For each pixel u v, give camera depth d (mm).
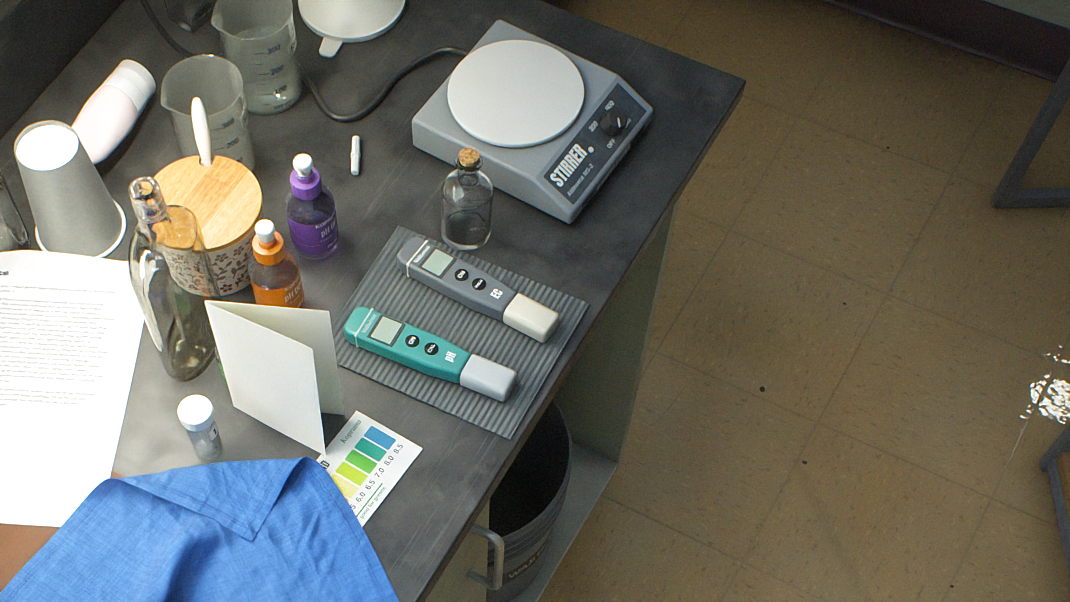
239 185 1206
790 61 2545
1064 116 2463
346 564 1131
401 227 1278
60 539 1150
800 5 2603
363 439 1183
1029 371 2240
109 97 1303
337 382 1150
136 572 1132
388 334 1203
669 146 1312
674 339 2293
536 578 1981
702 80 1346
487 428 1181
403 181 1306
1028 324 2279
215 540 1134
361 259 1268
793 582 2093
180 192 1205
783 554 2114
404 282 1251
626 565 2116
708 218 2398
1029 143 2236
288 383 1108
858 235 2370
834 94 2507
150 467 1179
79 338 1239
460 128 1274
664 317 2312
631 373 1836
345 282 1257
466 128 1266
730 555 2117
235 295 1255
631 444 2208
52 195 1203
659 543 2130
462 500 1155
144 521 1154
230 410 1202
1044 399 2217
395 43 1381
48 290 1263
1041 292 2305
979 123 2465
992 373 2241
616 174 1300
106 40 1395
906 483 2160
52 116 1354
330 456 1176
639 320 1726
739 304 2318
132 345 1234
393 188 1302
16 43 1305
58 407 1207
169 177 1212
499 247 1268
